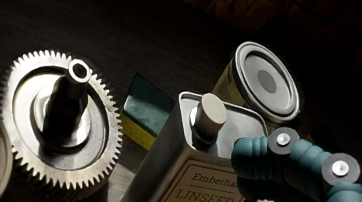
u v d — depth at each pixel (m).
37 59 0.570
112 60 0.703
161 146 0.497
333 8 0.920
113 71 0.693
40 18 0.673
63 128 0.529
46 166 0.502
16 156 0.489
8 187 0.516
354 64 1.018
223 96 0.652
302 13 0.922
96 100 0.594
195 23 0.865
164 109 0.657
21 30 0.643
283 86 0.673
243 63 0.642
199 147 0.458
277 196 0.179
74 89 0.505
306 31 0.951
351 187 0.144
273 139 0.167
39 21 0.669
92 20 0.726
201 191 0.498
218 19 0.916
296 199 0.172
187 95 0.486
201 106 0.456
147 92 0.657
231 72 0.643
